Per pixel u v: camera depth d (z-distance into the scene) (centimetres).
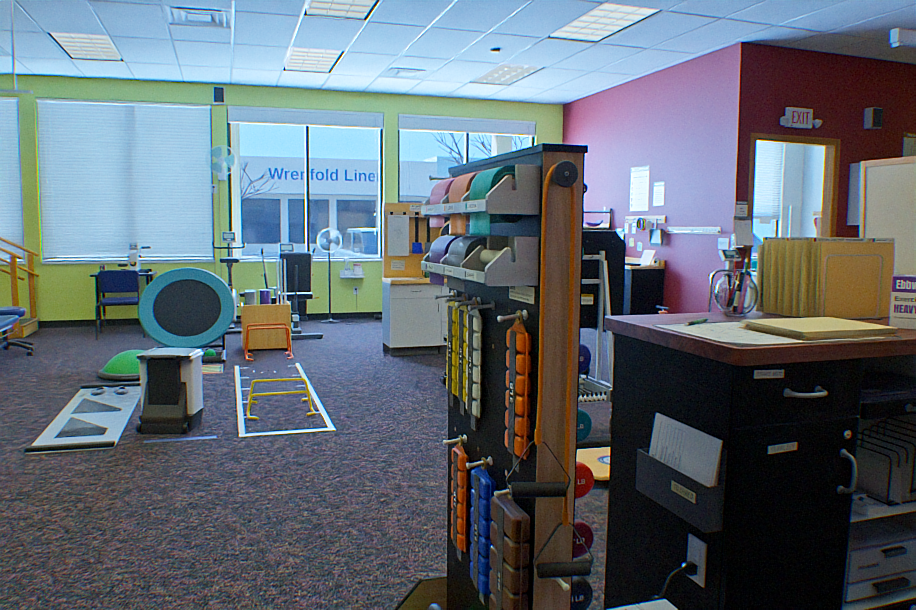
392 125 1036.7
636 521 207.0
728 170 748.2
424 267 183.9
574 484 150.8
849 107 772.1
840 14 619.0
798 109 745.8
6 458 403.6
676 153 834.9
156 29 690.8
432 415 511.7
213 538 304.5
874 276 213.8
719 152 761.1
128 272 845.3
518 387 148.5
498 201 140.7
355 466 400.5
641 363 202.9
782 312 220.5
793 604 176.5
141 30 693.6
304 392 519.1
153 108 943.4
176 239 969.9
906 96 795.2
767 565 172.5
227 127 976.8
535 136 1106.6
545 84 956.5
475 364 176.2
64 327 934.7
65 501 341.9
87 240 935.6
